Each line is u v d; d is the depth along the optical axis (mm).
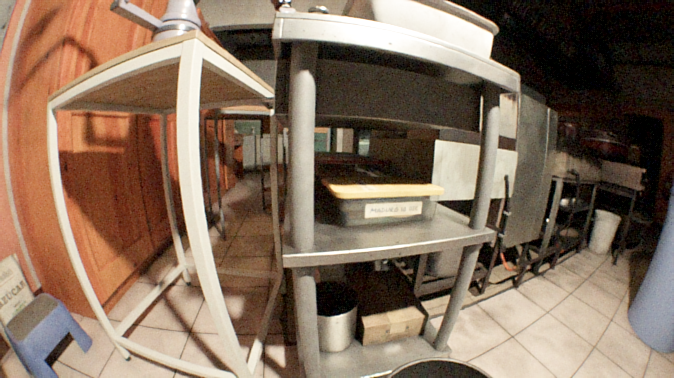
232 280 1061
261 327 633
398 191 423
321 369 472
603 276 894
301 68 267
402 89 351
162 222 1166
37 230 331
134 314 523
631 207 865
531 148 873
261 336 595
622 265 935
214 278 349
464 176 756
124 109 498
